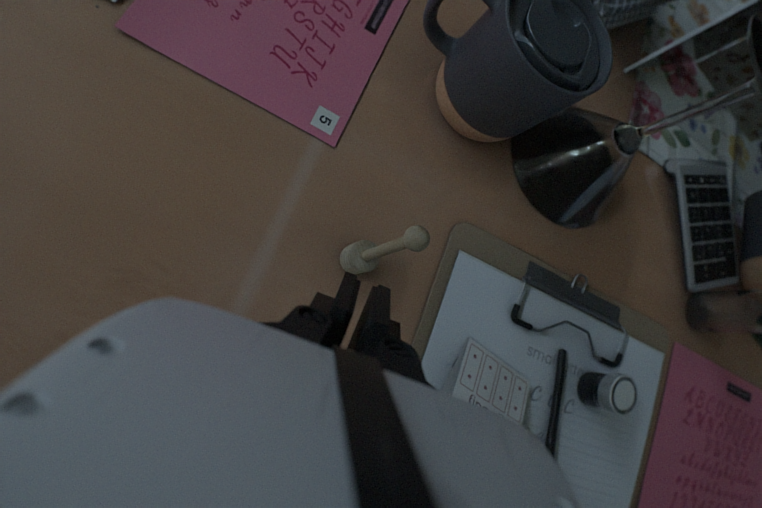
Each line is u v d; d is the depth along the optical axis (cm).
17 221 23.0
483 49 27.0
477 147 35.4
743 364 43.7
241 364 7.6
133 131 26.2
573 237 37.5
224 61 28.9
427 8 28.5
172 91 27.5
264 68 29.9
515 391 31.4
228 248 27.1
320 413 7.0
